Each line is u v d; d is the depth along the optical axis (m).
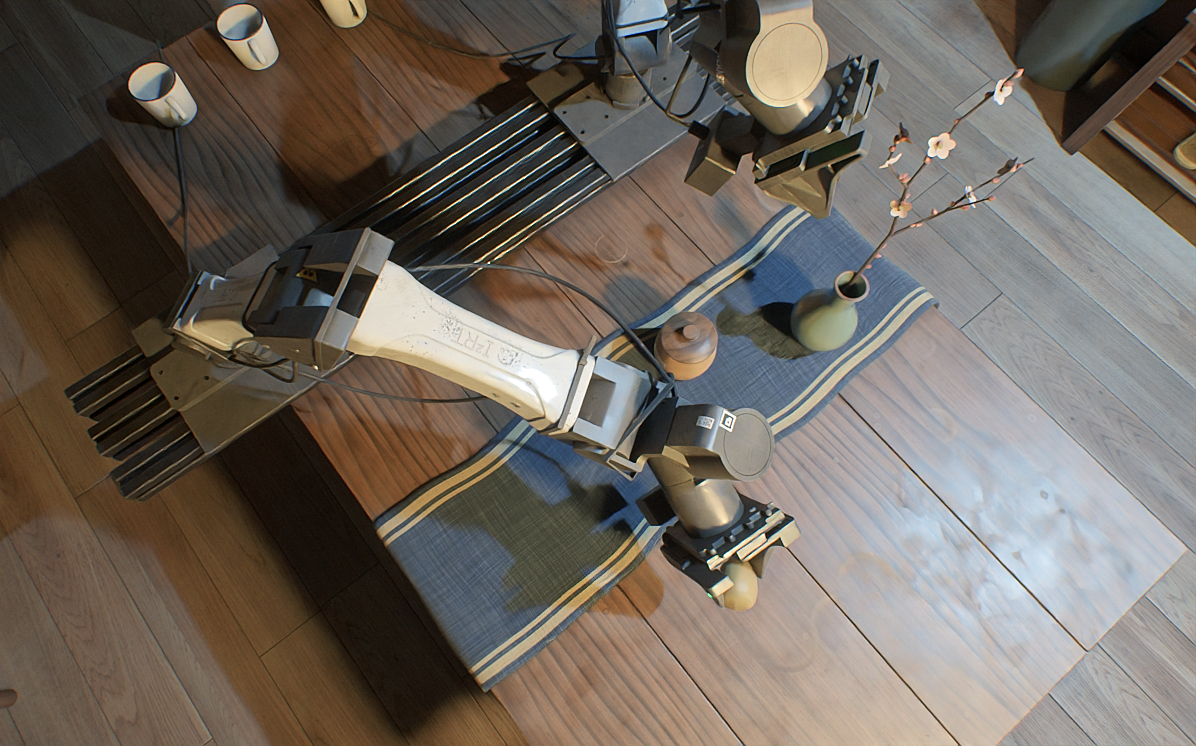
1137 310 1.712
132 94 0.975
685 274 0.951
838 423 0.885
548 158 0.963
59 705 1.478
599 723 0.785
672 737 0.780
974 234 1.782
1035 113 1.889
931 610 0.816
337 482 1.613
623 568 0.834
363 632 1.513
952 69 1.937
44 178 1.873
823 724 0.781
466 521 0.854
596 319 0.933
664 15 0.816
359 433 0.890
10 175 1.877
